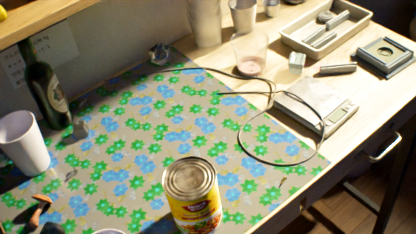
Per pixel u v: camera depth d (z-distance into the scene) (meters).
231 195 0.679
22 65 0.799
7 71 0.784
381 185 1.523
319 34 0.945
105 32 0.883
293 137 0.750
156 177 0.723
